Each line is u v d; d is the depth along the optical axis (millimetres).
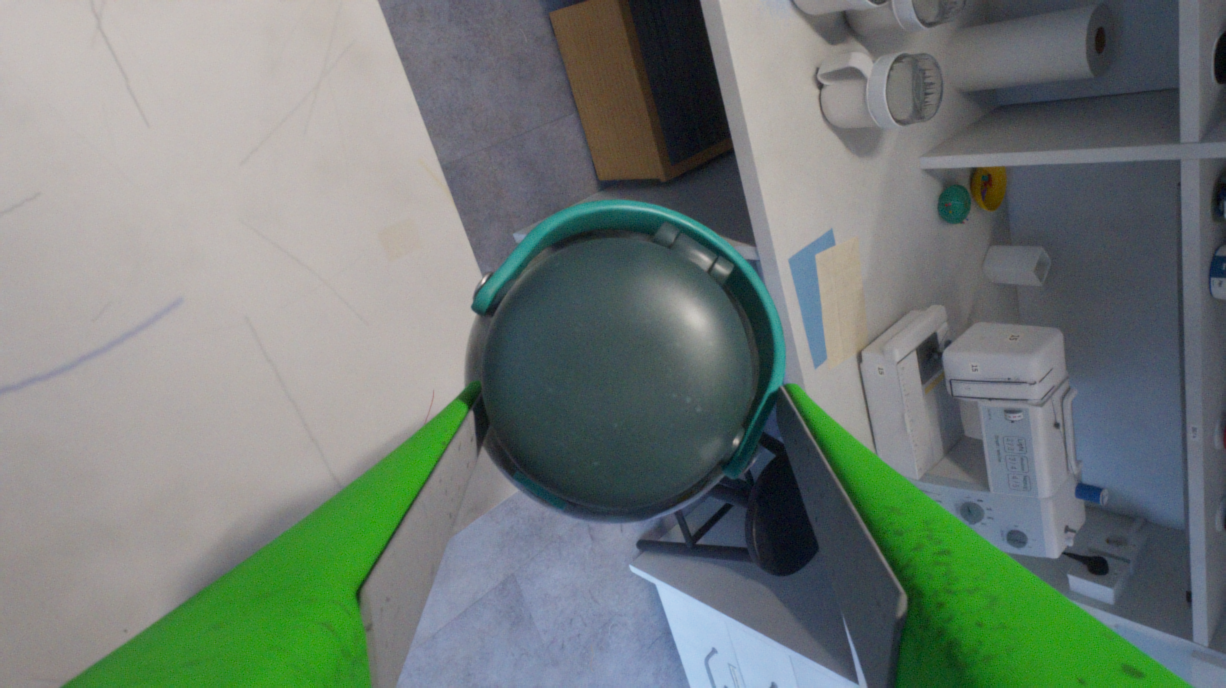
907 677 96
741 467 169
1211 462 1357
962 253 1580
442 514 134
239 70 488
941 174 1496
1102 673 81
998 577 99
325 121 523
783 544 1812
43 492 451
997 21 1525
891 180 1396
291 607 92
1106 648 85
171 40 464
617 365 150
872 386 1383
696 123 1765
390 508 117
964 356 1243
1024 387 1213
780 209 1219
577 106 1844
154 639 86
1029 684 80
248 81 492
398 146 556
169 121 468
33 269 436
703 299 154
